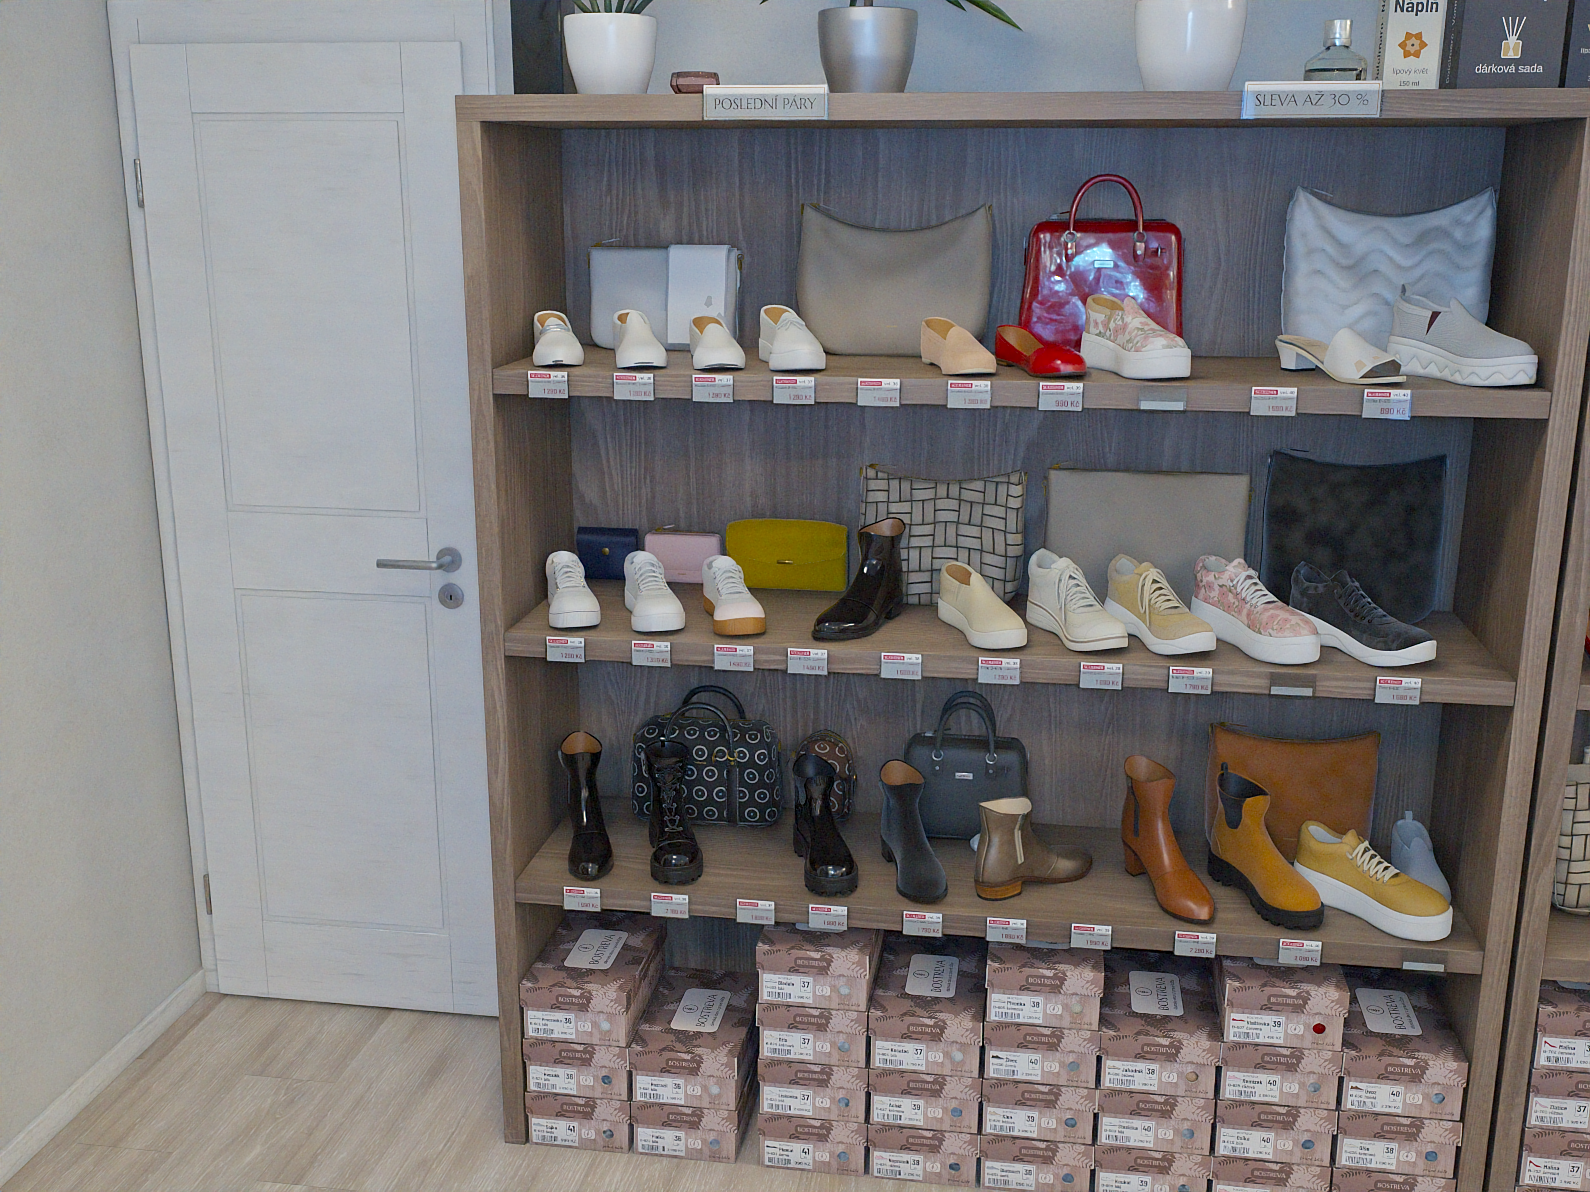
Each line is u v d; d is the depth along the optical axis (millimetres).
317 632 3292
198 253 3130
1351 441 2873
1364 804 2912
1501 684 2515
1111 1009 2842
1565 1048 2645
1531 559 2463
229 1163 2952
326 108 3020
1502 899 2597
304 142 3043
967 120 2448
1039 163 2840
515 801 2864
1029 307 2788
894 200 2895
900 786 2894
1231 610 2702
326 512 3227
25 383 2869
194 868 3496
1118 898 2817
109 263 3107
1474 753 2735
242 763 3395
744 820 3098
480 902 3387
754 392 2588
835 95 2451
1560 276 2383
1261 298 2837
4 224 2794
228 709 3368
